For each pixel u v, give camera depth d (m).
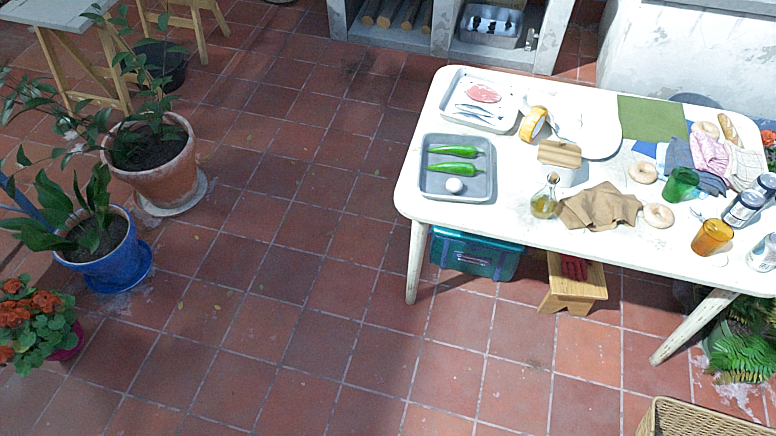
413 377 1.882
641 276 2.136
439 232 1.938
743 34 2.223
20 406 1.819
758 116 2.510
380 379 1.877
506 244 1.899
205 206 2.357
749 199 1.351
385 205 2.360
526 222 1.443
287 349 1.946
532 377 1.881
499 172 1.555
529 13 3.193
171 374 1.888
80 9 2.107
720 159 1.474
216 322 2.012
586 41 3.117
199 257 2.192
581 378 1.880
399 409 1.813
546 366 1.906
